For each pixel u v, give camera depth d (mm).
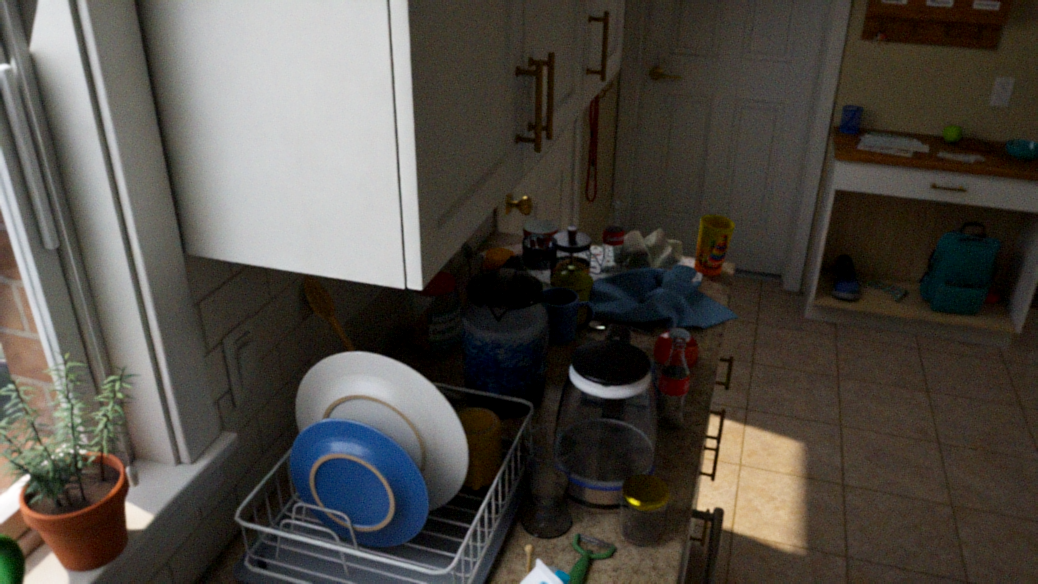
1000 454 2807
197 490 1095
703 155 3852
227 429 1153
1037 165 3053
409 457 1067
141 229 921
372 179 877
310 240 939
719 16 3558
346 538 1168
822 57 3384
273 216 939
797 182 3747
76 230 931
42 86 853
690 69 3687
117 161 877
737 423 2963
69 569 908
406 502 1094
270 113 879
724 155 3813
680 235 4056
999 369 3277
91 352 984
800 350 3402
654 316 1741
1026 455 2801
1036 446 2846
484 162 1088
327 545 1049
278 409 1278
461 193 1021
